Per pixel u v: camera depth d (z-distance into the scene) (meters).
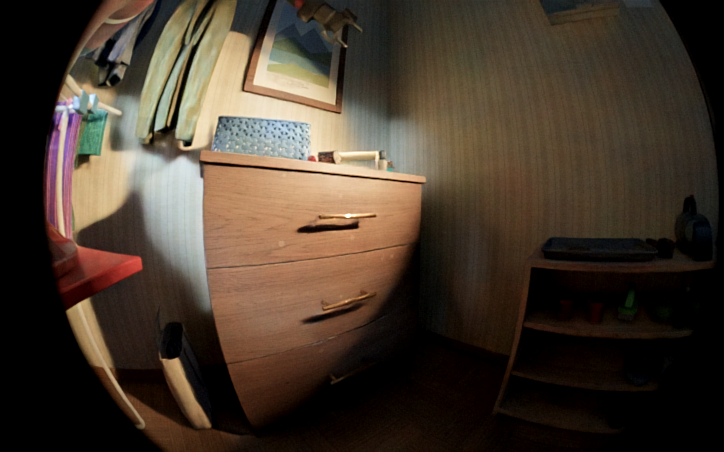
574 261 0.424
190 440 0.222
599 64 0.518
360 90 1.152
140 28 0.359
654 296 0.296
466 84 0.949
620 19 0.396
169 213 0.557
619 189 0.506
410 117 1.188
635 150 0.456
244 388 0.362
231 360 0.360
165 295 0.510
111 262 0.086
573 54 0.589
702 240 0.155
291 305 0.485
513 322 0.747
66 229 0.164
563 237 0.629
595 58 0.525
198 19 0.474
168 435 0.188
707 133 0.199
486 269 0.862
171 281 0.536
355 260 0.624
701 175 0.240
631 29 0.373
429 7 1.090
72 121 0.168
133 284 0.426
